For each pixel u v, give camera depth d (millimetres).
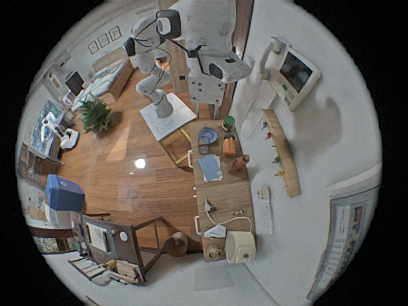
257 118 509
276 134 332
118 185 1493
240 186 697
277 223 385
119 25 971
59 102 1508
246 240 434
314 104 170
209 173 725
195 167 745
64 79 1233
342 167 108
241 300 260
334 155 135
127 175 1546
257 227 579
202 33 97
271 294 203
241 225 614
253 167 634
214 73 154
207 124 852
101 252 526
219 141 802
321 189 179
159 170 1566
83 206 1333
